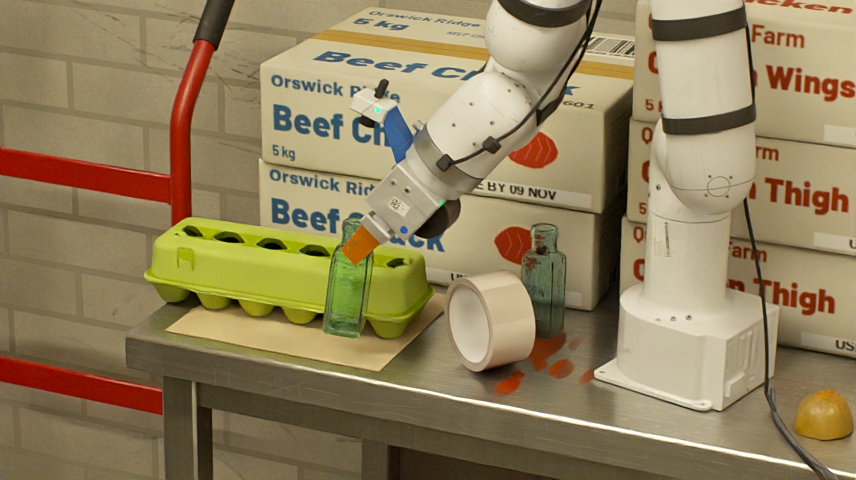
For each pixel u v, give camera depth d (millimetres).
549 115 2115
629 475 2111
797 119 2159
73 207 2976
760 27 2145
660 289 2117
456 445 2177
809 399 2060
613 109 2277
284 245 2304
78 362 3060
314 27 2741
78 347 3051
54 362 3076
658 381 2121
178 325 2265
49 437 3124
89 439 3097
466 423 2125
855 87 2128
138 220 2941
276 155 2405
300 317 2263
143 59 2855
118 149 2916
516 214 2319
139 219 2940
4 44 2933
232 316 2289
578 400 2118
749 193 2202
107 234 2969
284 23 2756
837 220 2176
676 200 2083
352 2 2709
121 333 3014
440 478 2888
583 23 2066
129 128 2898
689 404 2102
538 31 2003
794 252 2211
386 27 2536
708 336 2082
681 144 1957
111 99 2895
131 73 2869
